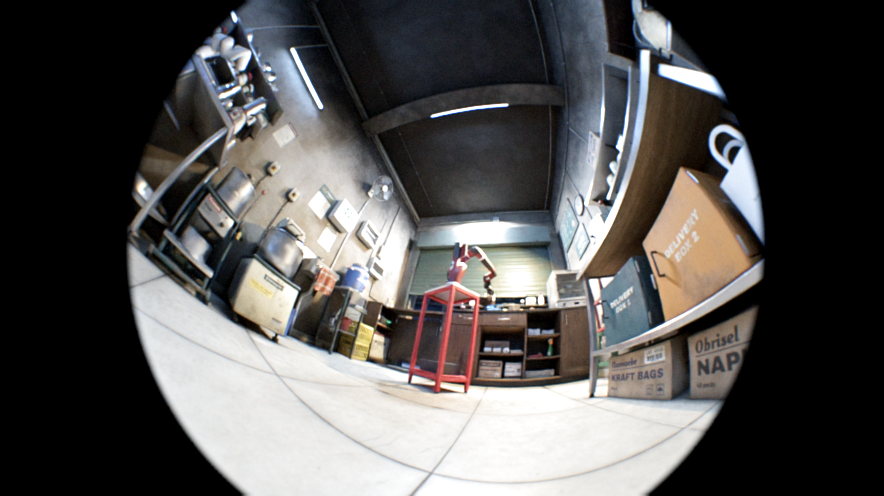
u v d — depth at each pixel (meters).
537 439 0.264
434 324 2.623
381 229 3.012
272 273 0.770
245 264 0.672
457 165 3.202
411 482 0.105
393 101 2.227
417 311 2.475
